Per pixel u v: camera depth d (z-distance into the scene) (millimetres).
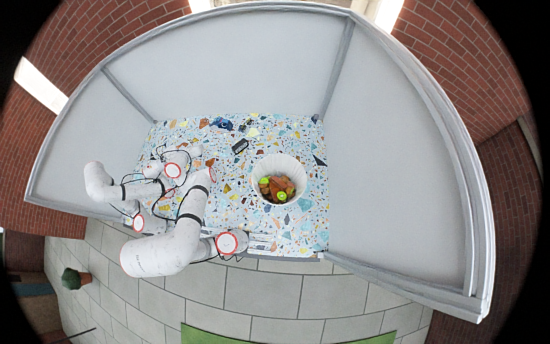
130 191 545
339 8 353
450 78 459
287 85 908
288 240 885
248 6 403
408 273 236
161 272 275
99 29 319
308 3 364
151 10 381
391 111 341
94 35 336
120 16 323
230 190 1005
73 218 1492
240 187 1008
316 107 1072
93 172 409
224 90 976
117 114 832
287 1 368
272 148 1089
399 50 207
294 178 885
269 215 940
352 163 638
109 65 550
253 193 990
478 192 88
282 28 529
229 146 1116
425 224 221
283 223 919
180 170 563
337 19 427
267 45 635
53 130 312
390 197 363
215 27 517
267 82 898
